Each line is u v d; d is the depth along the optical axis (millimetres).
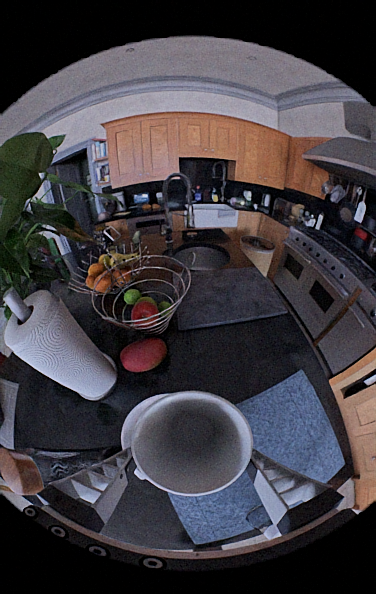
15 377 288
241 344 441
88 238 259
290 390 324
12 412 188
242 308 518
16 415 190
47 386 308
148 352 352
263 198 1988
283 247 1622
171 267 728
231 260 772
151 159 1377
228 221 1923
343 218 969
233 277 641
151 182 1842
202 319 489
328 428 216
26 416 208
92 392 286
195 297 558
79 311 537
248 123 1016
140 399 330
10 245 143
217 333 471
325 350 1128
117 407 309
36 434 182
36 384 301
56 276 325
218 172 1857
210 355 420
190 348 437
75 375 226
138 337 462
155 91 627
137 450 67
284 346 425
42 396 280
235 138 1234
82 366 236
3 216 85
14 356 348
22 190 90
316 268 1112
